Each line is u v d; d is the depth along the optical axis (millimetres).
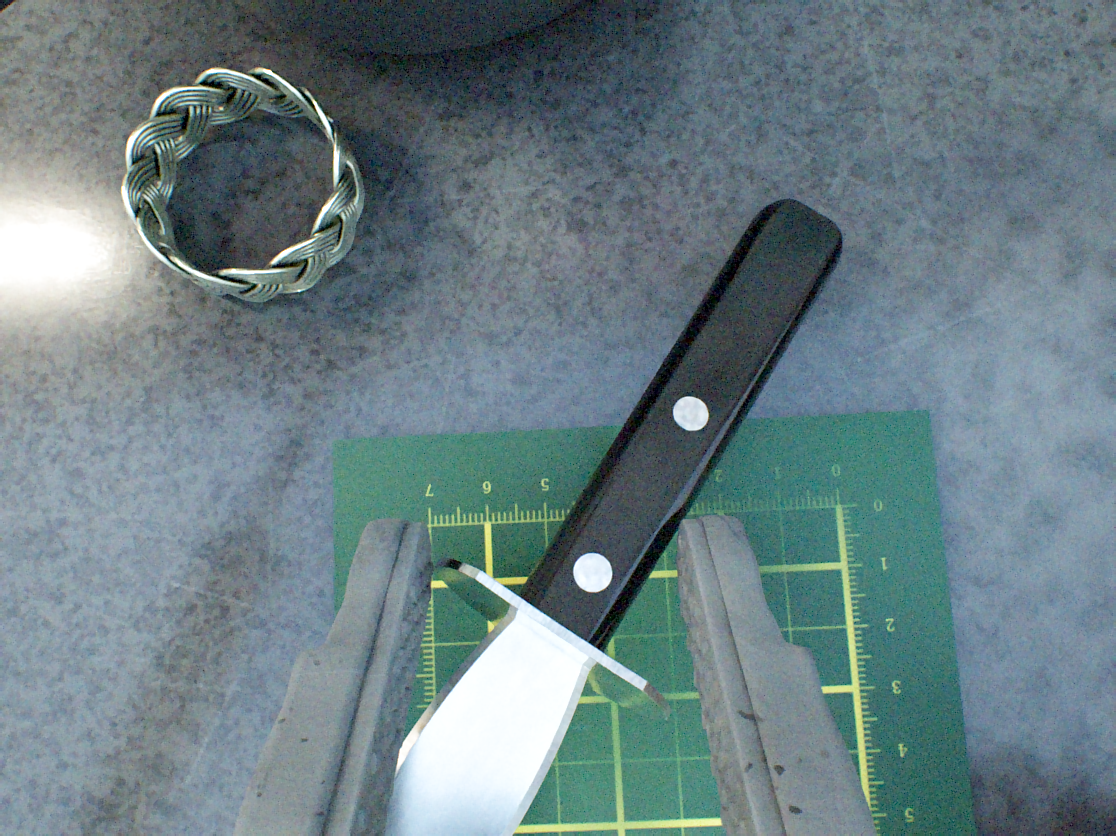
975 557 181
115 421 193
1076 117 195
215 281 179
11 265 199
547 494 183
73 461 192
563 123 199
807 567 178
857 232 193
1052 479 183
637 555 151
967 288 190
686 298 192
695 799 172
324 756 105
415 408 191
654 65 201
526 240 195
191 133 196
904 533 179
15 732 183
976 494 183
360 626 127
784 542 179
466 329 193
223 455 191
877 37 200
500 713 145
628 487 156
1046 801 173
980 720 176
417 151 200
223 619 185
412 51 183
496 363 191
